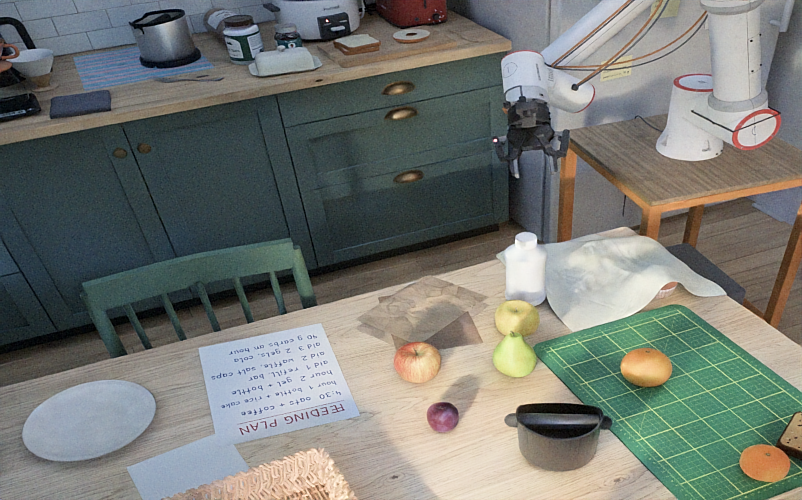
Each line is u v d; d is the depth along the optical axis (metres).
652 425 1.237
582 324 1.457
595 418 1.146
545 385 1.331
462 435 1.248
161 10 2.365
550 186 2.632
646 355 1.274
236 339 1.484
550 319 1.476
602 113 2.489
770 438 1.201
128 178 2.235
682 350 1.378
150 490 1.194
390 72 2.312
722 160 1.936
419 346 1.346
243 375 1.396
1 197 2.139
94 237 2.329
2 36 2.404
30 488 1.212
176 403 1.349
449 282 1.592
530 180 2.747
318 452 1.140
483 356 1.401
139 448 1.267
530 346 1.332
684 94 1.851
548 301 1.499
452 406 1.240
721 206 3.052
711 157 1.947
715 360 1.352
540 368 1.366
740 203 3.062
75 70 2.377
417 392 1.335
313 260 2.676
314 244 2.632
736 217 2.980
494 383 1.342
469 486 1.163
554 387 1.325
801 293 2.572
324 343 1.457
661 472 1.160
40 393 1.391
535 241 1.414
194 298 2.694
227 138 2.272
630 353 1.294
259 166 2.371
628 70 2.411
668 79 2.494
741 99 1.706
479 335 1.448
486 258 2.853
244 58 2.300
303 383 1.370
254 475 1.123
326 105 2.308
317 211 2.548
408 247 2.893
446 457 1.212
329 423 1.288
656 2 2.283
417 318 1.498
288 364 1.414
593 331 1.436
